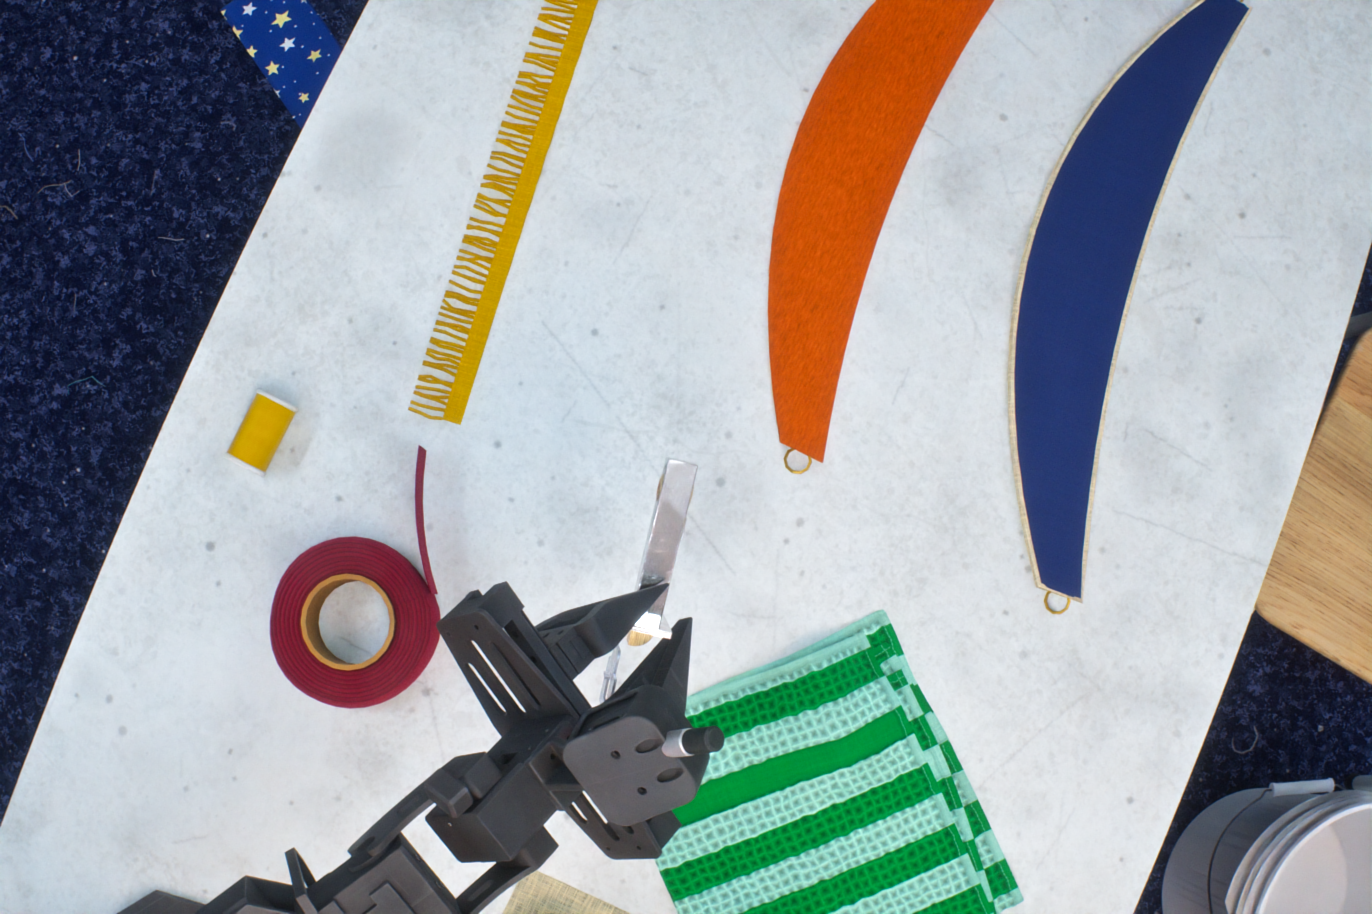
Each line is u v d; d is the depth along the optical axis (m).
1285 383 1.038
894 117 1.056
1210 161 1.058
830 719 0.979
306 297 1.046
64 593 1.798
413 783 1.005
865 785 0.991
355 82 1.066
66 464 1.819
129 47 1.888
